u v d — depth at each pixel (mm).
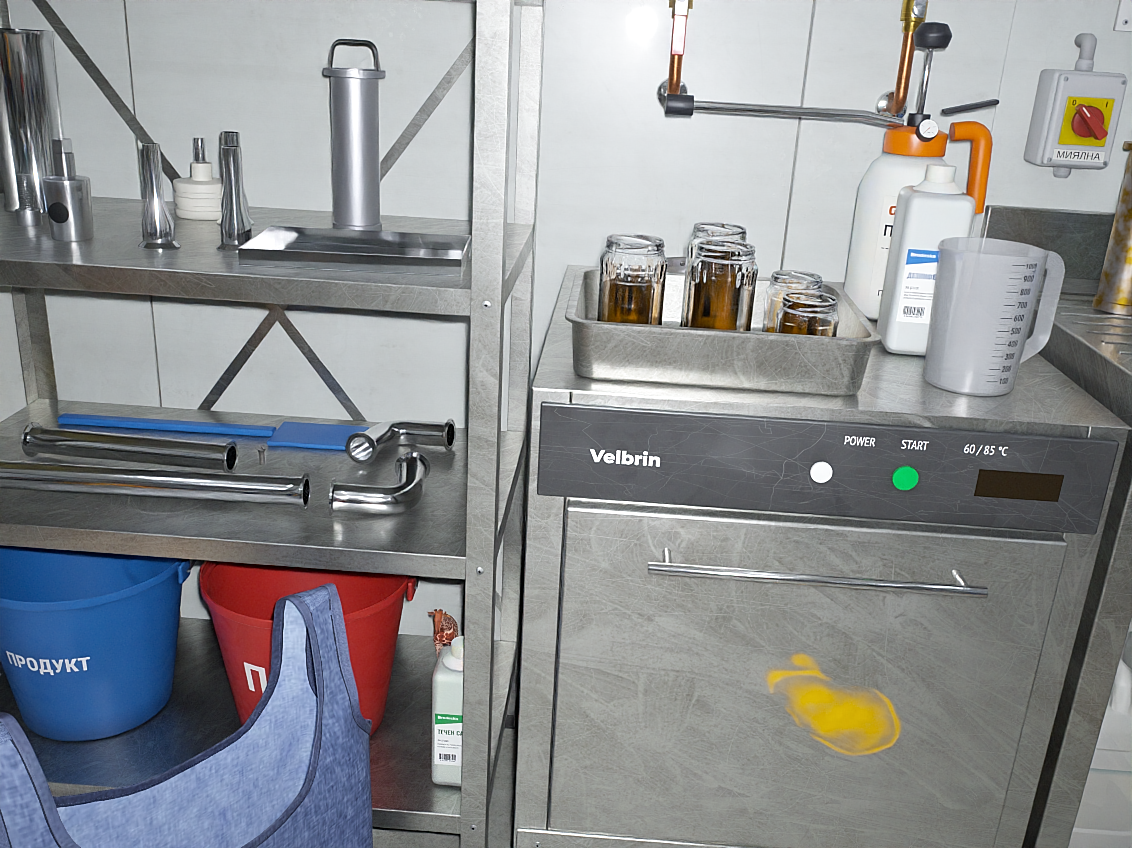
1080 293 1488
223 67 1558
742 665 1139
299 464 1543
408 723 1626
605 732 1179
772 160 1564
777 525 1079
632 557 1100
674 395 1060
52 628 1436
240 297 1200
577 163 1580
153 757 1521
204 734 1575
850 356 1061
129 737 1559
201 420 1687
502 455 1618
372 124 1404
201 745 1551
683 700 1159
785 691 1148
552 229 1617
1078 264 1574
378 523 1377
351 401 1718
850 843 1215
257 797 1299
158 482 1379
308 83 1560
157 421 1640
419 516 1403
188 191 1463
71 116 1595
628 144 1566
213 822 1256
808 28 1497
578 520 1089
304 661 1262
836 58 1509
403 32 1528
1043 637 1108
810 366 1068
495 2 1073
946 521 1083
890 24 1490
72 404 1722
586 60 1528
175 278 1196
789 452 1065
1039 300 1446
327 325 1690
